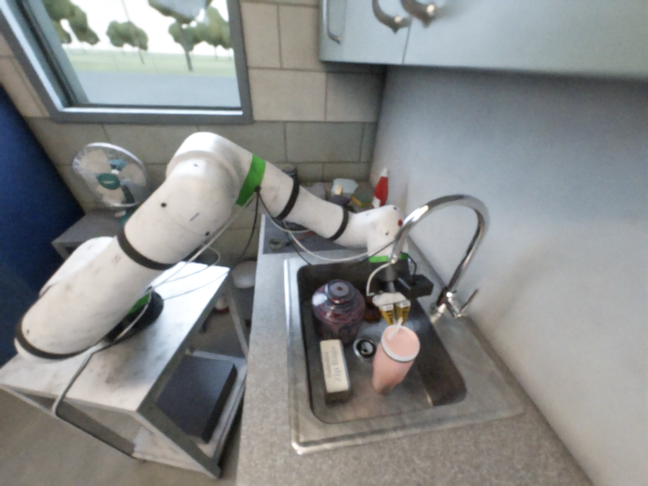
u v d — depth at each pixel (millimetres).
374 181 1334
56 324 409
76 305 402
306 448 430
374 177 1330
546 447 448
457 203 455
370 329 826
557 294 450
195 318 730
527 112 485
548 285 465
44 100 987
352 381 689
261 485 393
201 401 1065
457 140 683
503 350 574
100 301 408
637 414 354
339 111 1183
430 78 788
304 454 426
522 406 498
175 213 351
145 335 679
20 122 1007
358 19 498
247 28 953
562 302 443
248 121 1141
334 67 1071
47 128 1055
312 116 1179
